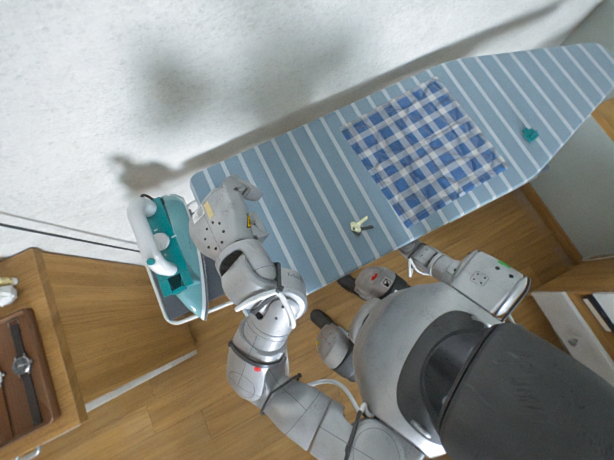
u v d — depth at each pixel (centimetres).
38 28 33.4
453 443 18.3
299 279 34.1
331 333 80.8
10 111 40.2
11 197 54.2
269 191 65.6
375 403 35.3
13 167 48.5
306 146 68.2
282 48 52.1
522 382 17.3
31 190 54.9
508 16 77.0
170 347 109.6
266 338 33.5
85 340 74.4
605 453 15.2
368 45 61.9
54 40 35.1
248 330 34.6
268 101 63.3
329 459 33.0
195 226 35.7
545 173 142.3
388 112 70.1
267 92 60.6
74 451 130.4
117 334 86.3
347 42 58.2
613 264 118.0
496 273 37.6
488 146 67.9
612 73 72.4
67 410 62.6
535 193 151.6
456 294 37.2
